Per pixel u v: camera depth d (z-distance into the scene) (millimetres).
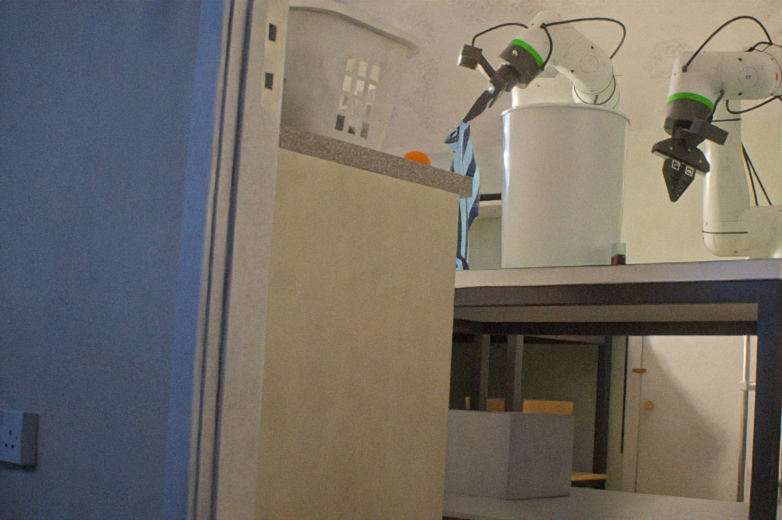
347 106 2102
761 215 2839
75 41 1953
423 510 2123
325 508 1931
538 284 2292
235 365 1636
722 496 4102
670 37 4208
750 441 4060
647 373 4376
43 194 1957
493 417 2807
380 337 2050
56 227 1915
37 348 1911
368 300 2030
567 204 2408
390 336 2070
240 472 1650
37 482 1867
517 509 2534
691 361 4259
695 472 4187
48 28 2022
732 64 2404
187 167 1671
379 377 2045
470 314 3248
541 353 4723
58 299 1884
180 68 1739
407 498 2090
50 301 1900
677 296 2089
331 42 2051
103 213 1826
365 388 2016
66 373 1843
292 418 1882
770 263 1961
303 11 2025
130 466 1702
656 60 4312
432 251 2167
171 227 1703
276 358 1861
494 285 2365
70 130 1924
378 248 2054
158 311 1699
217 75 1654
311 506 1907
